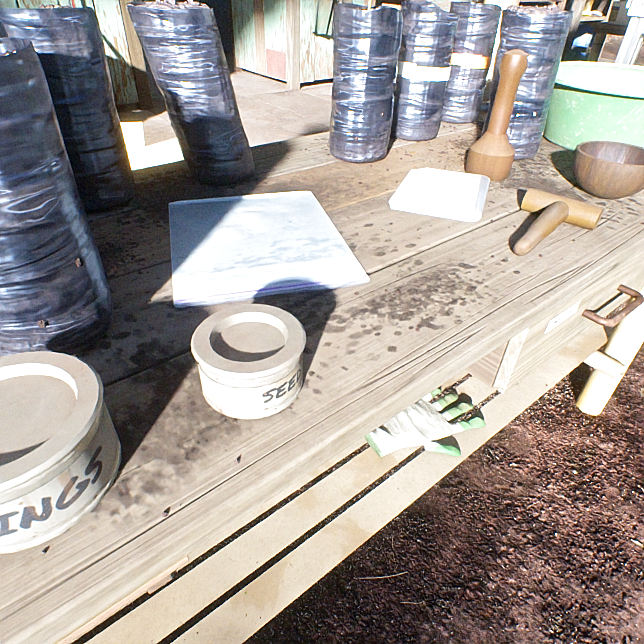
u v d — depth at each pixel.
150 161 1.618
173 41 0.464
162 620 0.564
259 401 0.274
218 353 0.279
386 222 0.507
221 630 0.557
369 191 0.577
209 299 0.379
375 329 0.355
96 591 0.205
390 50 0.571
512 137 0.660
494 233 0.495
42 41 0.389
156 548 0.219
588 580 0.807
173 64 0.478
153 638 0.548
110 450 0.241
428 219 0.516
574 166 0.578
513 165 0.671
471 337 0.353
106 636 0.549
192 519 0.231
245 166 0.572
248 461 0.259
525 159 0.694
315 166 0.648
